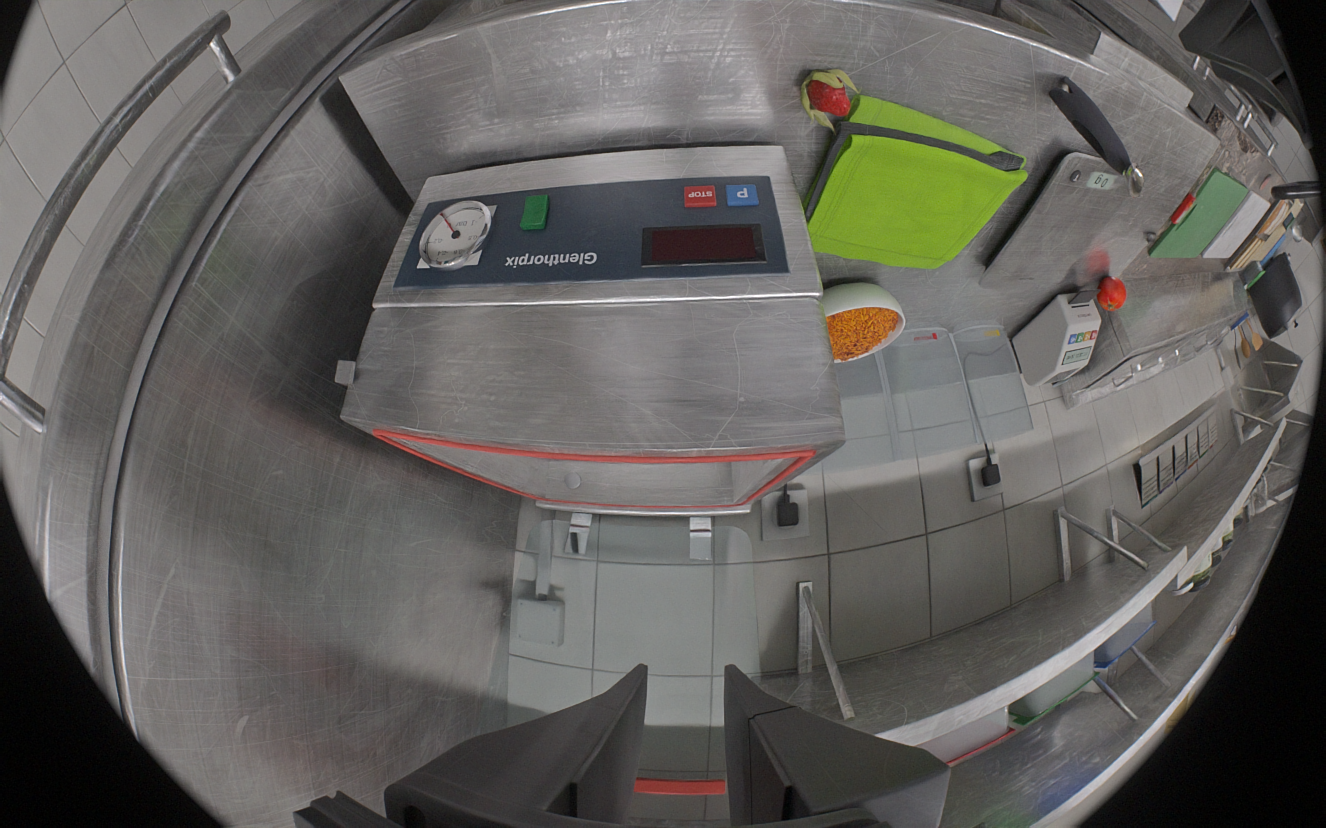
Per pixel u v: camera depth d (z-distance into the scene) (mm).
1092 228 332
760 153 308
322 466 258
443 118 312
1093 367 515
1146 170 251
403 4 370
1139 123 209
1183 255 368
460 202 301
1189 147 188
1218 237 286
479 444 215
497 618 500
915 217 364
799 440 189
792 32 248
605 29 255
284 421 226
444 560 410
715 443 194
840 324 465
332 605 218
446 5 446
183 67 133
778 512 593
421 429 210
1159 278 457
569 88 295
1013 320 581
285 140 232
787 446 189
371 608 263
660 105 308
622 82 291
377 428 225
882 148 295
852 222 378
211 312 168
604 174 311
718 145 338
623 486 534
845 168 323
